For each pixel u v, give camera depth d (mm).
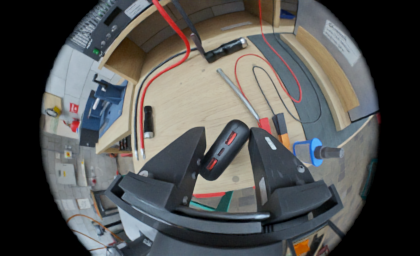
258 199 54
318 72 119
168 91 262
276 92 172
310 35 86
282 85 166
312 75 139
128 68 286
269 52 182
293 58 158
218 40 243
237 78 203
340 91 84
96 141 389
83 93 350
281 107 165
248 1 170
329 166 589
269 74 181
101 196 1047
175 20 277
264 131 90
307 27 79
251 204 849
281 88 169
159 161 65
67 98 230
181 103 238
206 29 276
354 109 57
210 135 202
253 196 862
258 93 184
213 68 227
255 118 169
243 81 197
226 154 86
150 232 192
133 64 312
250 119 182
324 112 124
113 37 112
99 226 502
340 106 93
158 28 290
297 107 150
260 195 52
